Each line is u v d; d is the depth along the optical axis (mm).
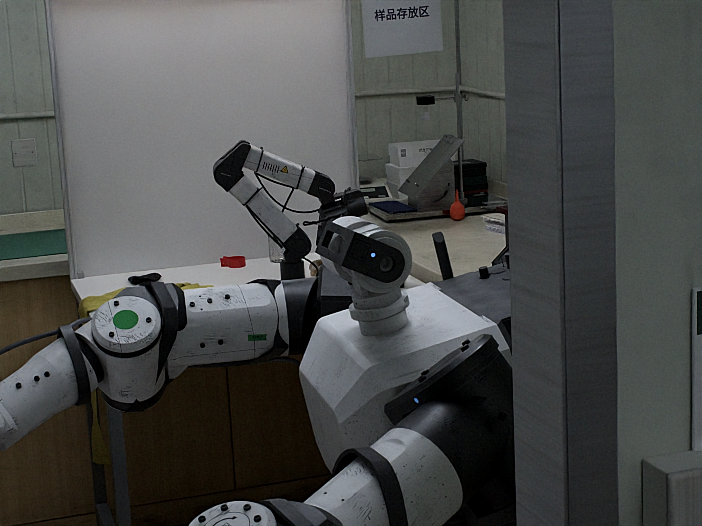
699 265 781
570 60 730
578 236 750
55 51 3795
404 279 1388
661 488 773
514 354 820
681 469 770
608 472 782
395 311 1411
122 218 3952
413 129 5132
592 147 743
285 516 1077
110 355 1549
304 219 4111
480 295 1464
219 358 1622
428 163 4618
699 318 782
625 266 765
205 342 1598
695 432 795
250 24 3960
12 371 4165
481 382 1206
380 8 5008
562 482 776
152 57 3895
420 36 5075
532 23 748
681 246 774
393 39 5045
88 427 3993
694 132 765
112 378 1582
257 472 4469
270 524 1074
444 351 1342
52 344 1574
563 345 759
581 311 758
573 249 750
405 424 1186
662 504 774
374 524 1103
